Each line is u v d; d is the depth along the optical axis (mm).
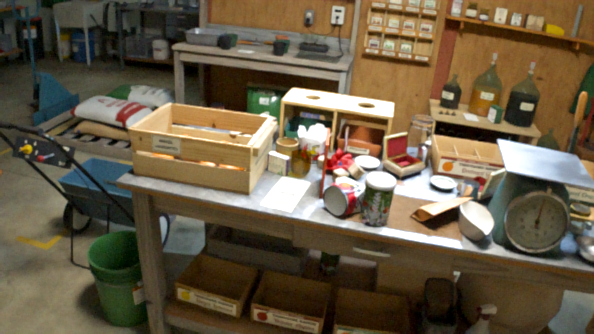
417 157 1768
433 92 3659
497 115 3213
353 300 1876
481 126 3235
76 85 5201
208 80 4082
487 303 1691
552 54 3294
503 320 1698
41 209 2741
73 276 2216
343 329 1669
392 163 1691
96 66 6066
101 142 3512
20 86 5054
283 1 3620
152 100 3862
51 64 6062
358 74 3743
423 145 1757
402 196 1555
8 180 3027
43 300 2030
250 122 1680
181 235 2651
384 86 3736
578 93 3320
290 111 1949
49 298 2049
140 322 1979
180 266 2391
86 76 5580
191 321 1789
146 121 1533
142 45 6175
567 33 3197
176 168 1485
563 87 3378
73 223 2476
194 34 3413
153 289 1726
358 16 3450
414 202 1523
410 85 3680
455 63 3515
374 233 1339
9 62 6088
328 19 3602
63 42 6308
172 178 1506
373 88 3765
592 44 3051
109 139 3578
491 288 1670
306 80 3872
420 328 1697
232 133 1763
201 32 3633
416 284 1897
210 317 1781
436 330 1635
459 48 3457
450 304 1719
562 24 3179
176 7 5654
